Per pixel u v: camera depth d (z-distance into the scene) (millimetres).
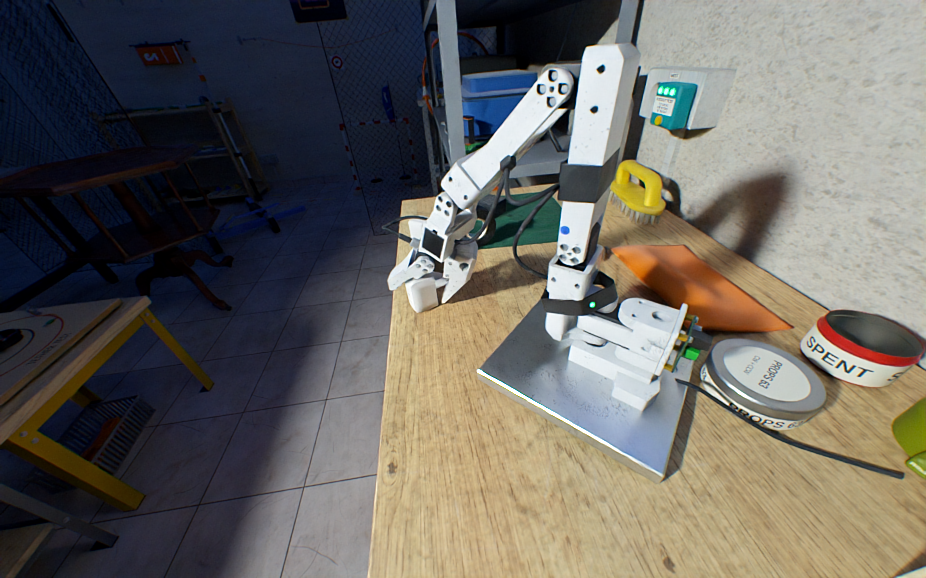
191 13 2490
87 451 1044
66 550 880
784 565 204
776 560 206
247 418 1174
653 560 210
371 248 2156
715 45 502
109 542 874
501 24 1562
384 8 2624
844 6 347
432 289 411
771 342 348
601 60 178
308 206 2860
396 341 386
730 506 231
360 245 2200
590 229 239
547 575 208
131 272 2106
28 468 1075
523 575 209
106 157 1556
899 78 314
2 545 726
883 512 223
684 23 554
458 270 366
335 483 974
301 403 1211
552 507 238
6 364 805
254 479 999
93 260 1374
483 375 321
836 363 302
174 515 932
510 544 222
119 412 1232
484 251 544
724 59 490
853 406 285
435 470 264
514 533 227
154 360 1444
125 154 1585
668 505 234
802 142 403
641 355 281
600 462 261
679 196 617
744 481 243
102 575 831
